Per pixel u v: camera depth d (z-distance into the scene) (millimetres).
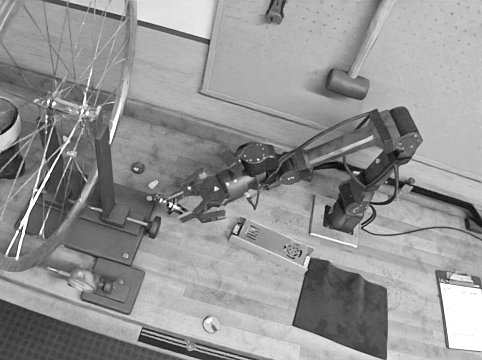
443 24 858
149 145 1257
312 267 1117
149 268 1026
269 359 959
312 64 1021
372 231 1232
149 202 1114
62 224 913
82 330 1719
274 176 948
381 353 1005
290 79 1072
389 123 880
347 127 1156
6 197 1055
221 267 1068
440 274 1183
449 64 930
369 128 894
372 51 954
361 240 1205
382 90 1033
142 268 1022
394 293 1119
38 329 1678
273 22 954
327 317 1035
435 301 1128
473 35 859
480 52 886
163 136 1289
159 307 972
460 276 1181
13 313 1692
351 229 1198
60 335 1685
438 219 1314
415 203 1335
